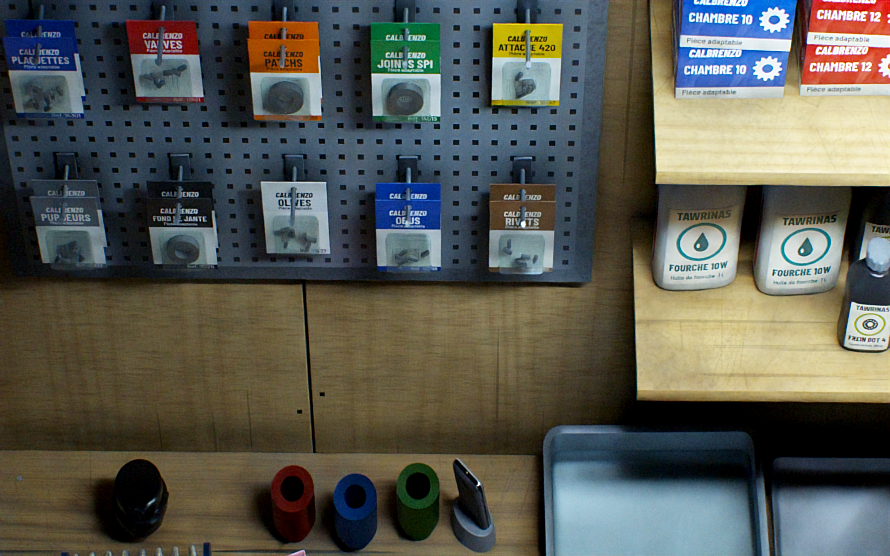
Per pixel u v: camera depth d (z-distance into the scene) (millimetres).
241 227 3346
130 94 3169
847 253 3319
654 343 3252
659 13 3039
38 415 3672
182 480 3650
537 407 3647
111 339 3546
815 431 3681
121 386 3622
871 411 3646
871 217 3195
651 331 3261
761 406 3640
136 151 3243
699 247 3225
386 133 3215
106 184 3288
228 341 3547
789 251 3219
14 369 3596
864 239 3227
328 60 3123
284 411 3660
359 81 3148
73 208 3241
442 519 3620
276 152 3242
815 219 3177
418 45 3026
